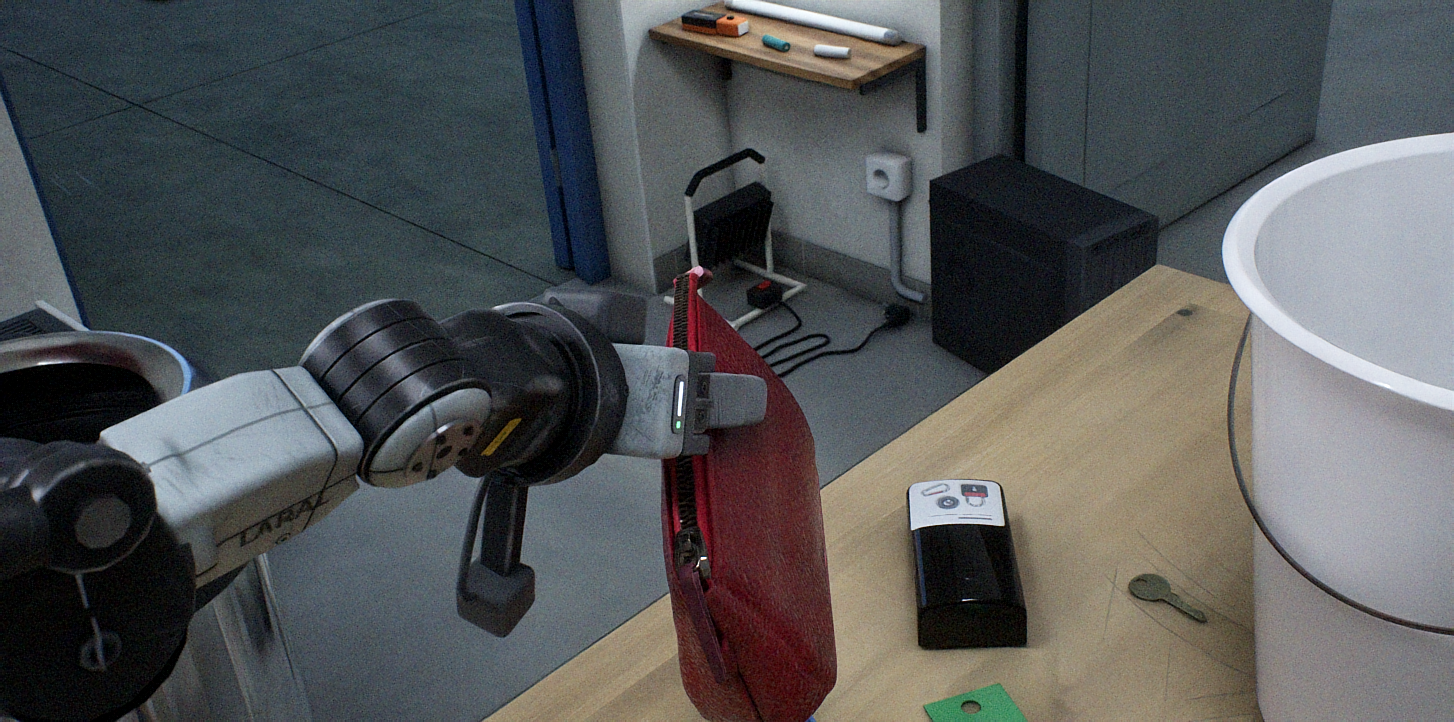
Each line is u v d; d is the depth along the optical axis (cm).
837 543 97.2
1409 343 83.4
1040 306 262.2
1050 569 93.3
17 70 482.7
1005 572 88.4
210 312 331.3
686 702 86.0
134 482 32.0
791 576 57.2
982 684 85.3
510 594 48.8
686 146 314.3
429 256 346.4
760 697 55.5
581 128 311.7
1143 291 121.8
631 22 293.8
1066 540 95.6
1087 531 96.2
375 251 351.0
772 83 306.9
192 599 35.3
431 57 465.6
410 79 450.0
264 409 38.9
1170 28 302.6
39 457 32.1
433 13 503.4
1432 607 65.9
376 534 256.2
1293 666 75.2
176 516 36.4
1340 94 380.9
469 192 375.7
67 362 172.8
